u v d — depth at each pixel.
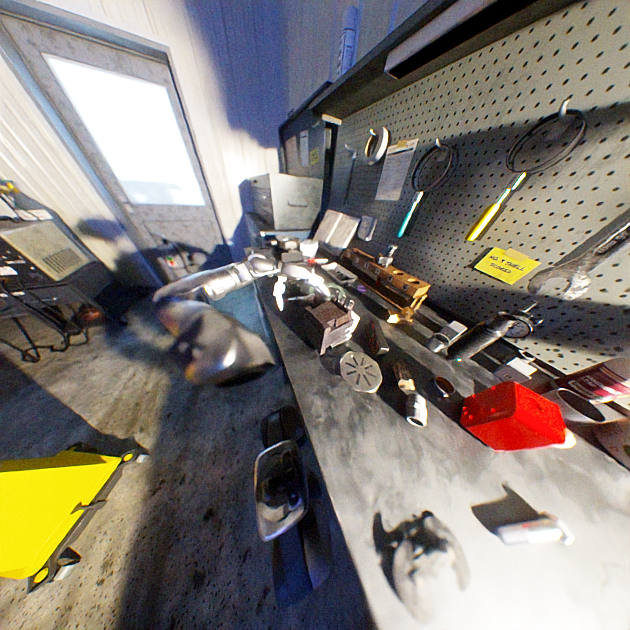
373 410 0.309
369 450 0.259
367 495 0.219
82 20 0.918
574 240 0.338
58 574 0.512
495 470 0.249
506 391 0.251
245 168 1.680
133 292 1.739
